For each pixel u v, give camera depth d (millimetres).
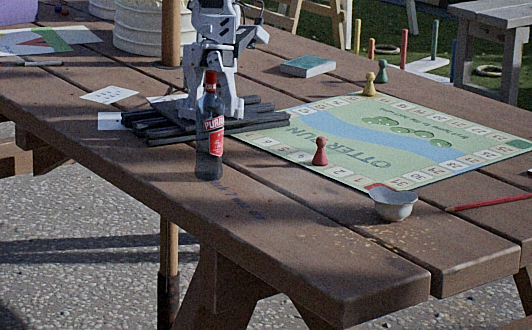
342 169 1589
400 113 1840
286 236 1375
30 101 1891
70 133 1735
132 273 2908
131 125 1756
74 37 2314
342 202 1481
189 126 1682
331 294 1233
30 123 1839
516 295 2824
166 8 2079
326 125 1776
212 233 1416
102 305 2740
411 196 1432
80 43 2268
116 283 2853
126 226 3194
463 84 4111
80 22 2446
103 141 1701
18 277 2881
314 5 5122
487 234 1390
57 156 2565
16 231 3150
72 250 3038
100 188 3469
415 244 1358
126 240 3103
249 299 1471
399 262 1310
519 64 3921
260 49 2251
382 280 1265
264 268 1331
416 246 1353
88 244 3076
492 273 1340
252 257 1348
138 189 1563
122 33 2211
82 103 1883
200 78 1562
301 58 2115
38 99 1902
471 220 1436
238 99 1758
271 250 1336
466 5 4029
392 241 1365
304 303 1274
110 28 2396
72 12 2538
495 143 1704
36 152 2660
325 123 1785
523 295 1918
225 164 1631
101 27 2404
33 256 3000
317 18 5727
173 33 2091
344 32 5115
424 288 1287
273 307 2741
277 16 4896
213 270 1429
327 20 5670
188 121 1705
